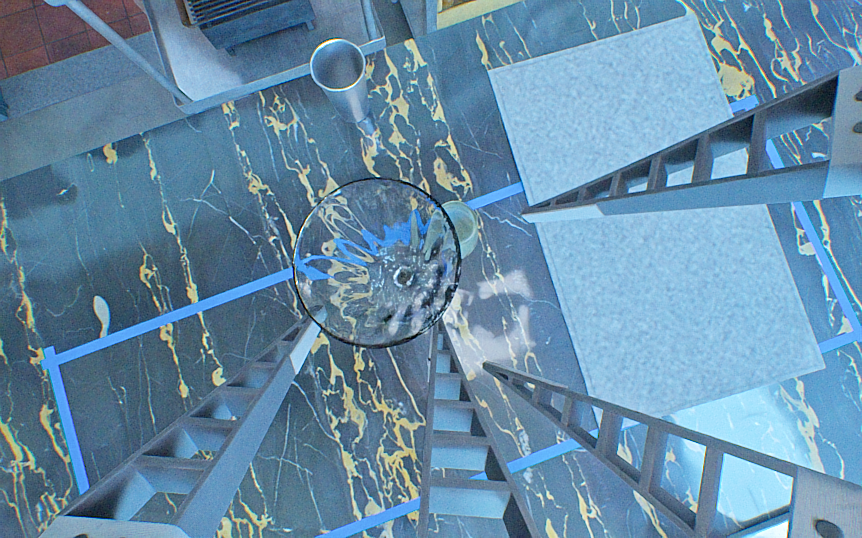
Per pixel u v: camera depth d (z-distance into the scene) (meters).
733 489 0.497
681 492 0.497
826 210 0.530
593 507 0.496
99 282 0.524
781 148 0.539
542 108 0.541
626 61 0.547
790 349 0.510
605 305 0.515
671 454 0.502
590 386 0.506
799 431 0.504
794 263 0.524
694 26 0.551
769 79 0.548
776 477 0.499
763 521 0.494
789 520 0.091
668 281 0.518
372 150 0.540
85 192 0.535
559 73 0.545
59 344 0.516
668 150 0.136
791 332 0.512
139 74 1.448
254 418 0.124
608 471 0.500
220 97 0.906
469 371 0.512
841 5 0.558
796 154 0.538
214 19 0.805
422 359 0.513
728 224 0.525
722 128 0.123
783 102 0.112
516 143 0.536
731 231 0.524
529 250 0.526
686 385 0.506
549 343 0.515
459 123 0.543
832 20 0.556
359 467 0.501
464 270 0.524
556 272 0.520
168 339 0.516
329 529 0.494
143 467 0.104
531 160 0.534
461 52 0.552
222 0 0.808
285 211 0.532
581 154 0.534
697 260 0.521
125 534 0.087
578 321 0.514
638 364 0.508
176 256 0.527
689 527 0.096
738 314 0.514
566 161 0.533
